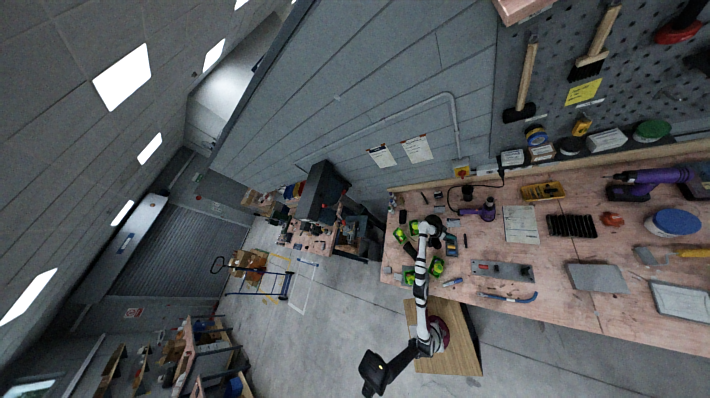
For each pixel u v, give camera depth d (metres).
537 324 1.144
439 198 1.164
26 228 1.232
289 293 3.054
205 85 3.056
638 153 0.623
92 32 0.894
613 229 0.622
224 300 4.812
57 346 2.675
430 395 1.328
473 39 0.461
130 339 3.398
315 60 0.606
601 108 0.521
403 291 1.844
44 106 0.883
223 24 2.382
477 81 0.558
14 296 1.508
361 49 0.546
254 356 2.898
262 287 3.749
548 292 0.666
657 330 0.475
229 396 2.516
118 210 2.975
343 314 2.177
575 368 0.963
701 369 0.717
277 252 4.006
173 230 4.377
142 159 2.660
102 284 3.168
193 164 4.901
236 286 4.686
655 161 0.618
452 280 0.906
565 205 0.744
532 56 0.419
